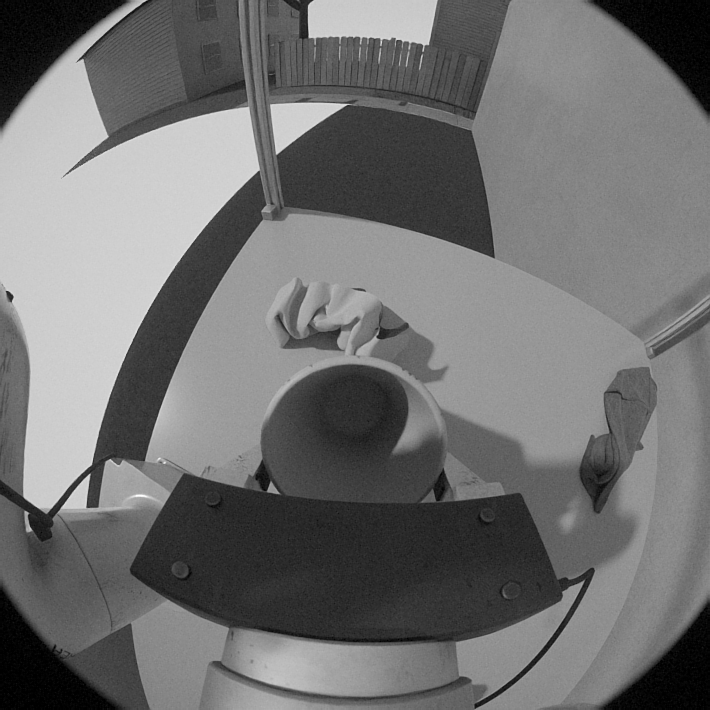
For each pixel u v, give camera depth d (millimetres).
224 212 1664
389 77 3400
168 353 1218
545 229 958
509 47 957
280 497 78
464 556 58
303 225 350
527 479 237
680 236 213
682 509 135
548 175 891
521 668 114
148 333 1252
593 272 617
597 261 593
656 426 265
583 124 493
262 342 278
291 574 52
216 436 236
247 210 1671
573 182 686
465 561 56
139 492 141
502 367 286
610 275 528
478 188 2024
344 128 2422
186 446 228
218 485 77
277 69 3314
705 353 171
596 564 180
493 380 279
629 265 436
